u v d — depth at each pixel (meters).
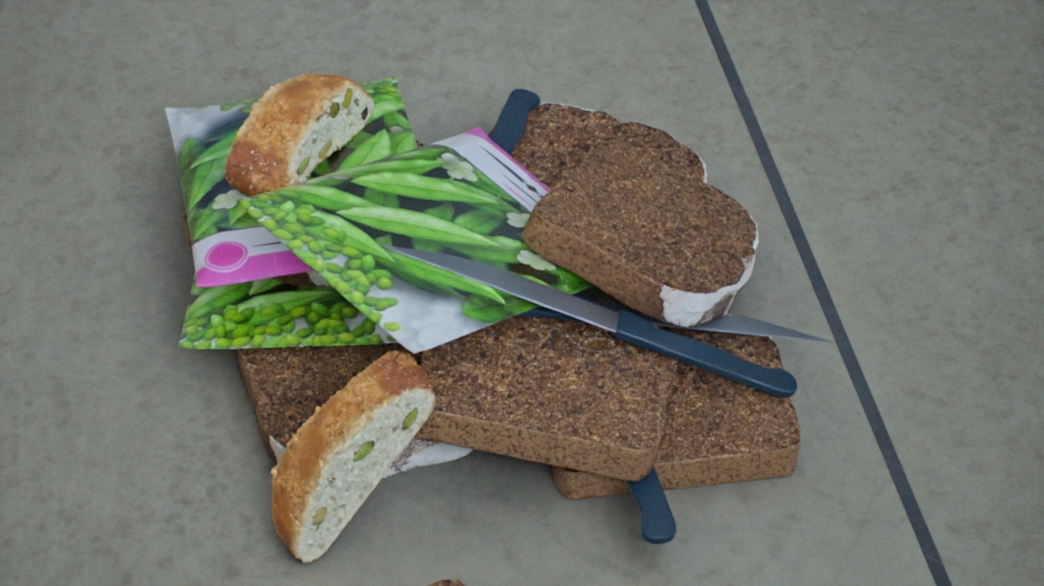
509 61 1.353
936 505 1.132
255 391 1.162
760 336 1.184
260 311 1.183
